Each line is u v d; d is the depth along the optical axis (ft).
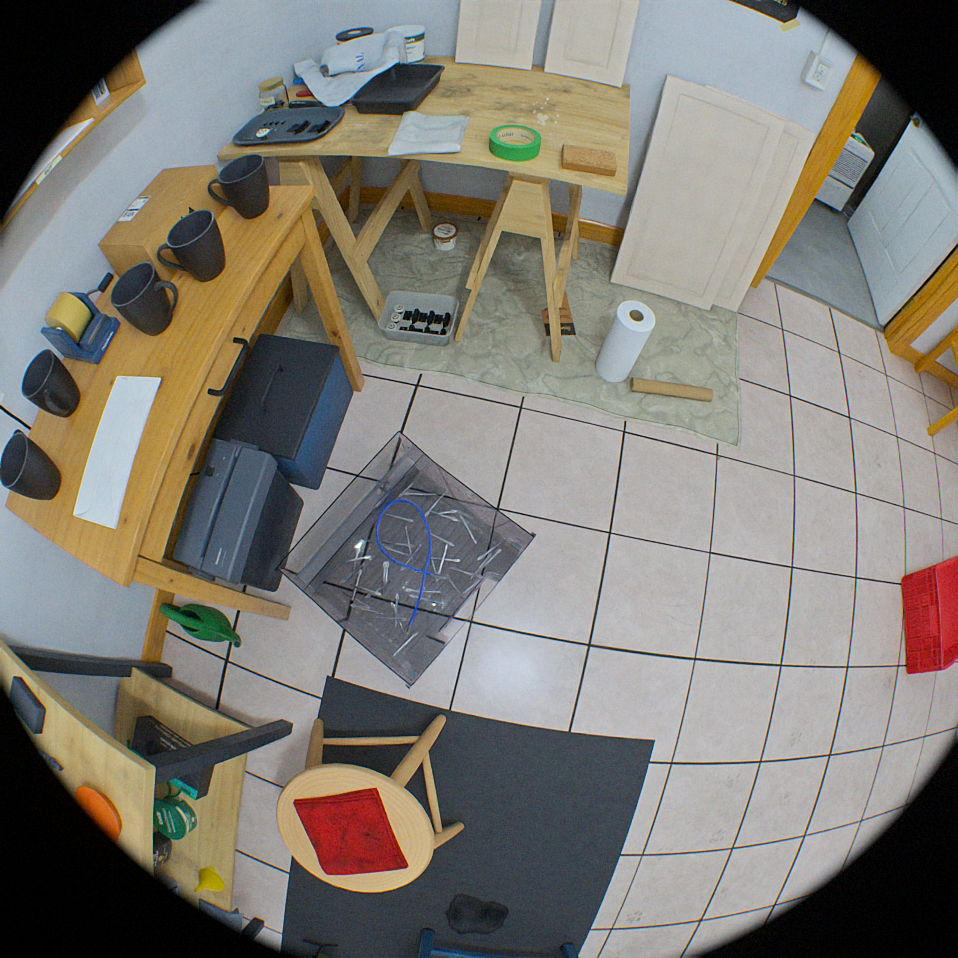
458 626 4.078
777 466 4.801
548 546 4.383
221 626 3.683
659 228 4.821
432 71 3.271
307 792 2.191
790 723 3.743
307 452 3.992
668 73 3.415
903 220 4.920
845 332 5.688
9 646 1.631
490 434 4.759
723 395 5.082
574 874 3.157
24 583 1.954
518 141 2.963
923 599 3.849
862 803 3.236
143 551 1.891
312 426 3.981
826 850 3.027
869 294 6.124
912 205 4.598
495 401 4.898
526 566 4.307
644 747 3.691
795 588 4.295
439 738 3.679
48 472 1.664
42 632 2.099
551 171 2.830
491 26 3.154
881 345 5.698
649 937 2.763
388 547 4.233
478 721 3.757
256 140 2.962
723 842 3.246
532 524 4.452
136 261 2.104
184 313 2.209
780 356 5.376
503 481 4.594
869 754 3.502
